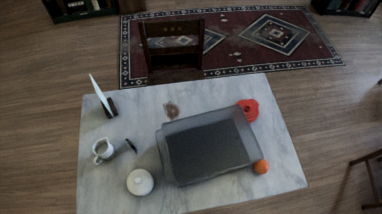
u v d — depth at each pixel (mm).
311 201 1418
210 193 761
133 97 944
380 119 1759
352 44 2229
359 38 2296
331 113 1769
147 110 915
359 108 1807
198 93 965
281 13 2402
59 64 1939
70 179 1443
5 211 1295
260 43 2132
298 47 2133
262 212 1383
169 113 911
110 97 903
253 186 776
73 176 1454
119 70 1914
